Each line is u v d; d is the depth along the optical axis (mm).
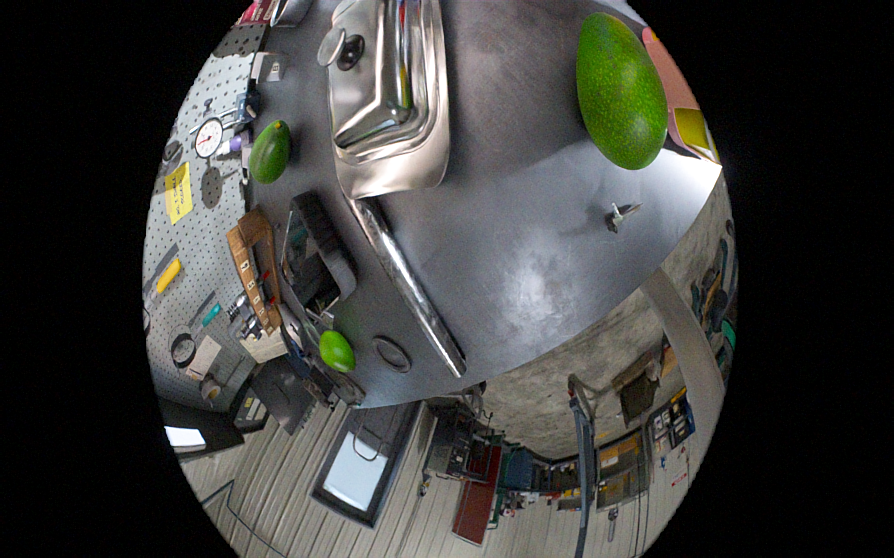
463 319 206
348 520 1031
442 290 194
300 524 588
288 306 460
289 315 446
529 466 2531
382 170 120
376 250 164
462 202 140
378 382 425
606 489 1359
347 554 666
